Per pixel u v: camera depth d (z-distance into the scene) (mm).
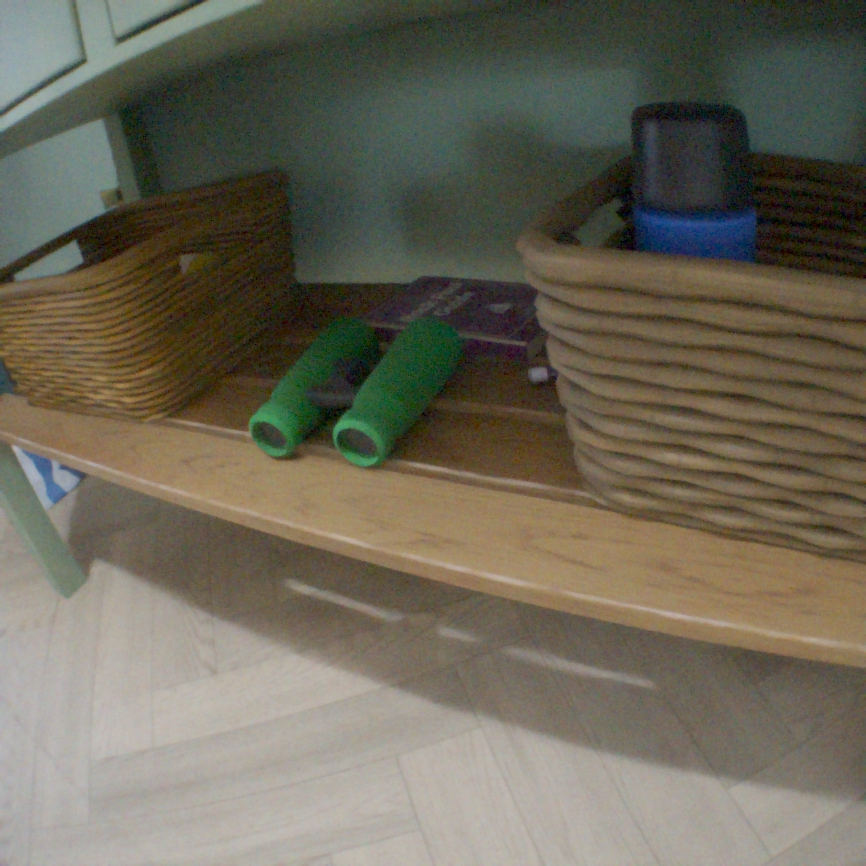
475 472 458
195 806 578
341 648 745
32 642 806
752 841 456
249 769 615
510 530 403
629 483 377
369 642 747
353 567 858
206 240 797
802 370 275
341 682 702
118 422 624
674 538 371
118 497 1092
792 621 302
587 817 521
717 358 294
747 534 354
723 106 320
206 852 530
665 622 330
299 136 803
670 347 308
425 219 796
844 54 455
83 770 618
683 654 652
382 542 413
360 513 441
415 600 792
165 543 961
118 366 571
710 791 512
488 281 704
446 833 531
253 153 852
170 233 546
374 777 594
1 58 305
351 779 595
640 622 338
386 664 716
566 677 660
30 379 679
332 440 523
